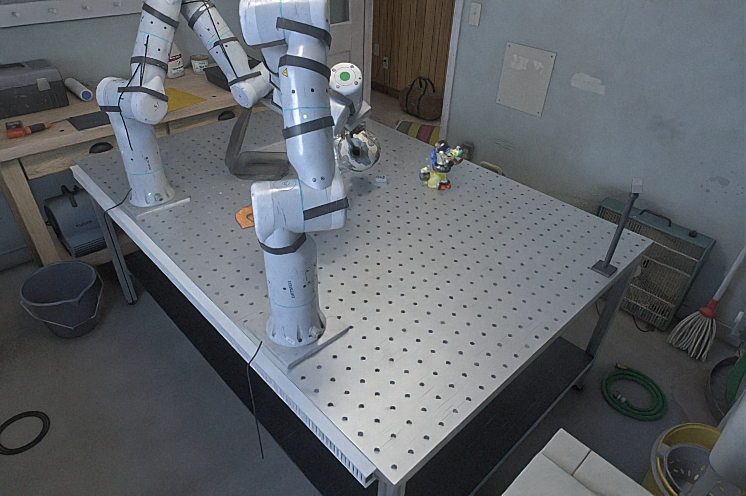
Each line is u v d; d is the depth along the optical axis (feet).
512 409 5.925
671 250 7.507
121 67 8.762
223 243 5.303
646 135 7.742
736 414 3.970
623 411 6.807
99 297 7.646
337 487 5.074
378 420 3.611
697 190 7.514
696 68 6.918
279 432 5.565
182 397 6.806
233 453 6.159
